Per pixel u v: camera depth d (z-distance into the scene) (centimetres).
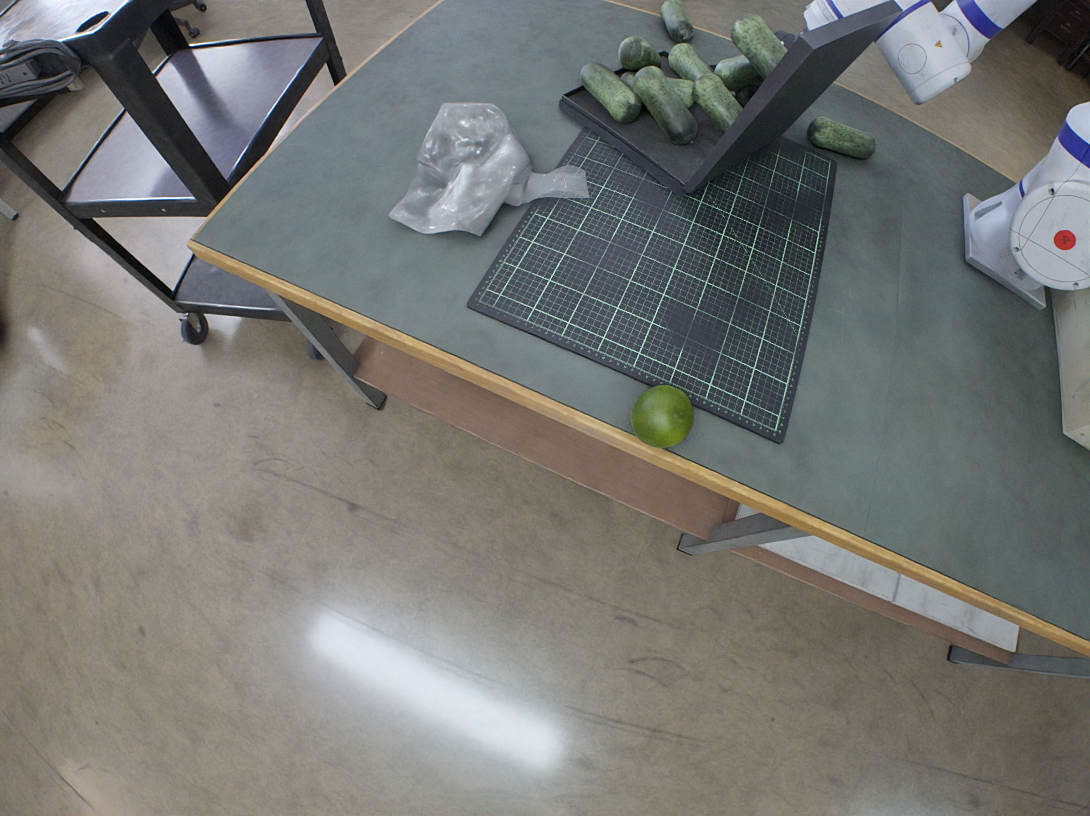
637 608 121.9
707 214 67.0
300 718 106.8
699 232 65.6
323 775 102.0
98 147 88.9
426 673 113.6
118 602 112.5
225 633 112.9
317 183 66.9
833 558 102.8
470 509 129.3
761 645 119.0
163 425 132.6
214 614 114.4
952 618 97.7
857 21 41.2
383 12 219.1
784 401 56.9
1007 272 65.1
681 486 109.7
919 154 78.4
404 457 133.5
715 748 109.1
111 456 127.8
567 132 72.4
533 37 83.1
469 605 120.4
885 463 54.9
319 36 103.4
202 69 99.4
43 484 122.4
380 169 68.1
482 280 60.9
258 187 66.6
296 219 64.2
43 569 112.9
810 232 67.3
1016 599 48.8
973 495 53.8
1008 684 113.5
